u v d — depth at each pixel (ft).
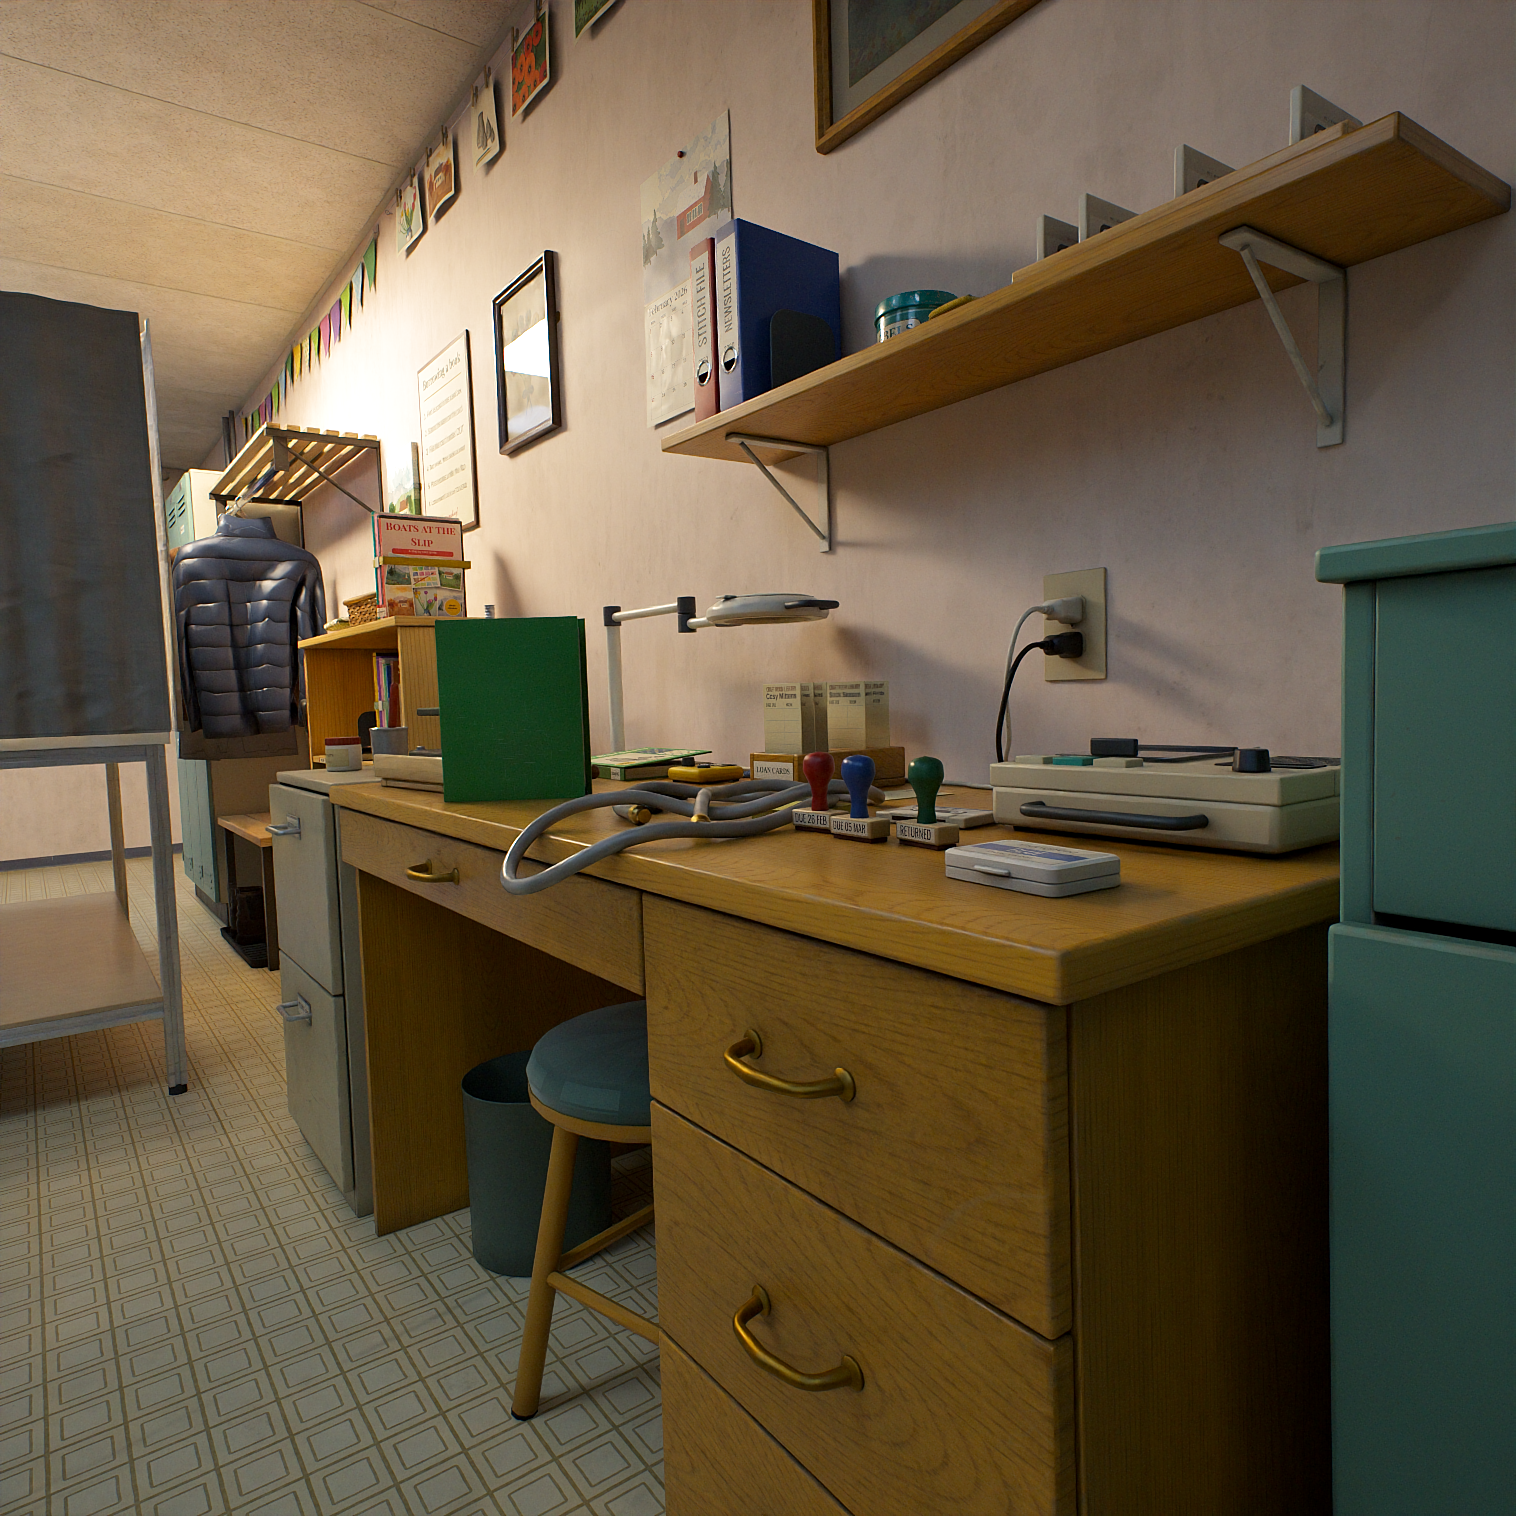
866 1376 2.053
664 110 5.758
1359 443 2.935
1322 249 2.791
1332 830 2.363
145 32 7.259
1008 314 3.175
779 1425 2.318
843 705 4.323
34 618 6.864
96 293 11.664
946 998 1.800
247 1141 6.673
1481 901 1.553
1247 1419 2.019
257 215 9.918
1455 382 2.738
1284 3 3.035
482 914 3.662
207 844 13.403
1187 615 3.390
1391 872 1.651
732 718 5.602
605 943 2.877
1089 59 3.564
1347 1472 1.713
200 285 11.510
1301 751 3.119
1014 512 3.942
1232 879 2.067
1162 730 3.490
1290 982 2.071
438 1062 5.566
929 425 4.273
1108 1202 1.728
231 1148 6.577
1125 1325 1.767
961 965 1.721
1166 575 3.442
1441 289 2.752
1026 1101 1.668
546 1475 3.728
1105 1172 1.720
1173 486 3.402
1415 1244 1.602
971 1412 1.820
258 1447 3.931
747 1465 2.440
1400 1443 1.643
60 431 6.915
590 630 6.925
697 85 5.482
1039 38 3.723
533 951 5.871
